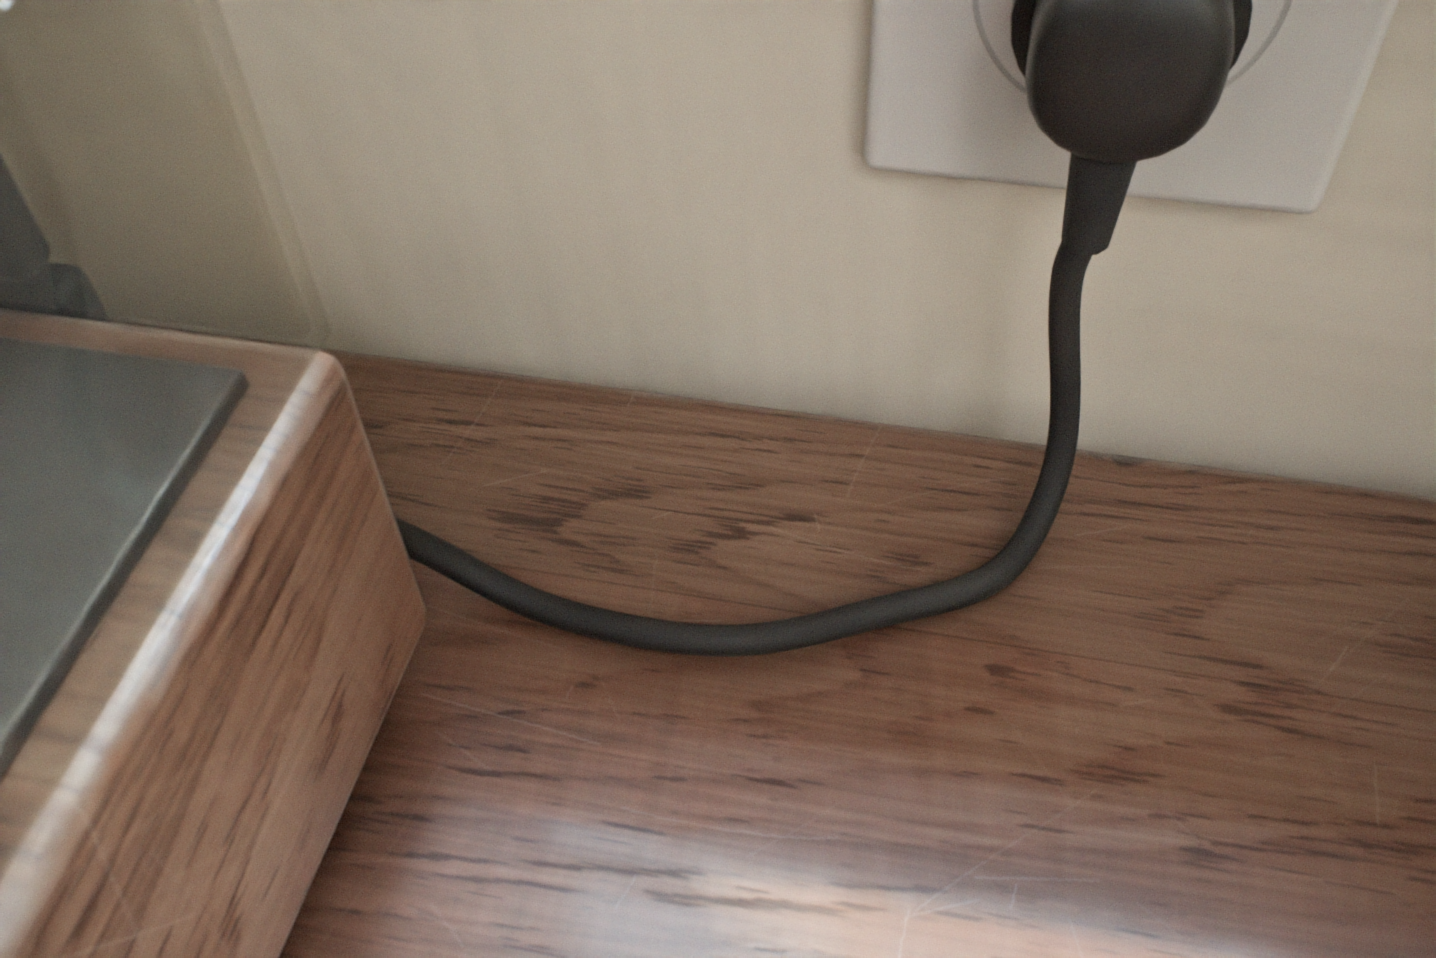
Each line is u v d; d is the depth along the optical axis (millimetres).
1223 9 188
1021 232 265
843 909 218
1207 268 262
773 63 248
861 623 248
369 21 259
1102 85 197
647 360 315
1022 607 257
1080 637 252
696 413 293
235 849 178
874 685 246
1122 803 229
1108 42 191
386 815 231
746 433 289
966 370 296
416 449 288
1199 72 192
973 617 255
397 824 230
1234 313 269
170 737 159
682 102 259
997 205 261
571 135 270
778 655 251
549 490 279
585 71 258
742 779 234
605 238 289
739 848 225
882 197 266
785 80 250
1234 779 232
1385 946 212
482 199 288
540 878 223
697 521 273
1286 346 273
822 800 231
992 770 234
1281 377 279
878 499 275
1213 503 273
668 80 255
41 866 139
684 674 248
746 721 241
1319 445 291
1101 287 271
